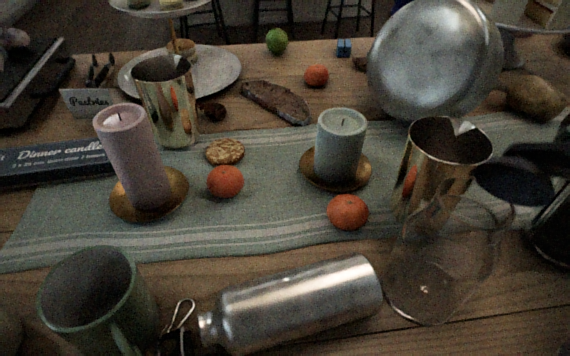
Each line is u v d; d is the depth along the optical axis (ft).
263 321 0.970
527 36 2.939
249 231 1.433
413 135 1.327
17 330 1.087
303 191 1.603
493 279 1.273
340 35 9.200
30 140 1.902
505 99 2.196
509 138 1.892
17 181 1.591
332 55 2.673
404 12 1.717
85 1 11.495
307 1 9.485
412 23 1.676
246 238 1.407
